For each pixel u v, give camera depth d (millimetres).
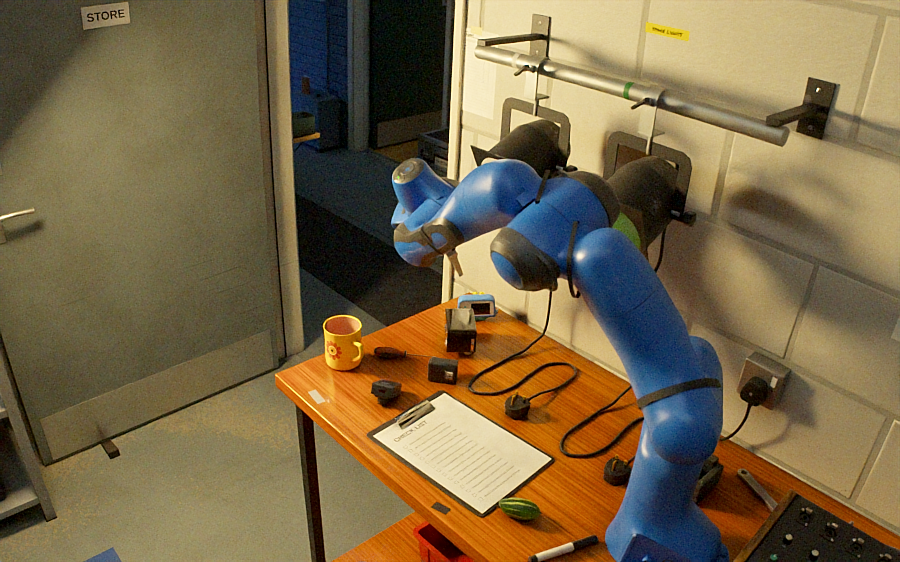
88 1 2034
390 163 5509
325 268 3995
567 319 1783
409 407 1568
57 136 2133
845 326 1243
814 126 1175
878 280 1173
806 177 1220
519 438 1487
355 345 1623
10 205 2109
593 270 988
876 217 1145
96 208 2317
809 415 1350
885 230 1139
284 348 3235
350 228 4458
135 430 2757
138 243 2477
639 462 1135
